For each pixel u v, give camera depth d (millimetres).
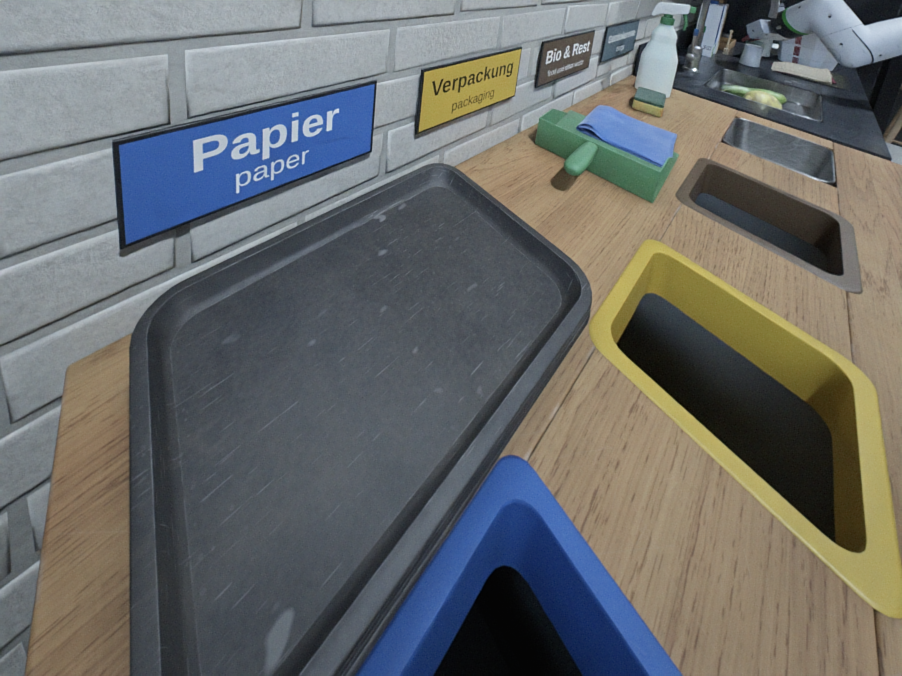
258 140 342
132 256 297
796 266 443
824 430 388
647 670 180
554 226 468
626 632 190
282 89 357
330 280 344
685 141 728
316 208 416
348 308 320
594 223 480
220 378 262
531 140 672
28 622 298
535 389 264
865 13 1486
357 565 191
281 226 389
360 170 446
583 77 869
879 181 654
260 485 214
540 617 309
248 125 333
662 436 272
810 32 1142
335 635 162
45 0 234
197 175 311
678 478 250
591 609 201
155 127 292
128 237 286
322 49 378
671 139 720
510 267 377
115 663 170
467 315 324
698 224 498
